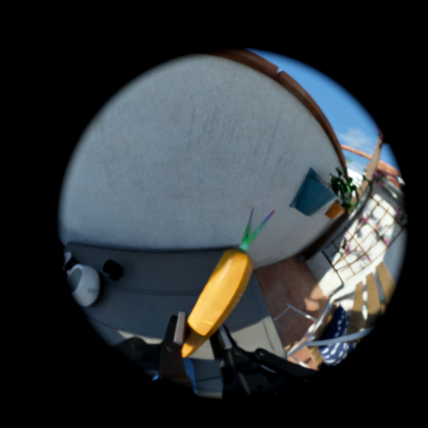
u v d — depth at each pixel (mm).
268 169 189
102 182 71
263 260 701
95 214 91
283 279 792
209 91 54
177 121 81
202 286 212
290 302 596
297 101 65
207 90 51
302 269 926
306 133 126
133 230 189
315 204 239
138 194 138
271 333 132
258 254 555
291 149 159
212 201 214
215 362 60
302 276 844
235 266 59
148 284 160
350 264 511
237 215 268
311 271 911
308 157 178
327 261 725
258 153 158
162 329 91
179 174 149
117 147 55
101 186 73
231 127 113
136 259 192
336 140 113
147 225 198
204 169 158
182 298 171
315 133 122
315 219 483
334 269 663
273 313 517
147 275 176
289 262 985
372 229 286
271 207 284
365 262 299
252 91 60
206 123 99
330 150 158
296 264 977
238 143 137
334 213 427
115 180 91
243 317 167
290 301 605
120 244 198
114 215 133
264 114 98
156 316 110
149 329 75
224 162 158
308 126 110
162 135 88
